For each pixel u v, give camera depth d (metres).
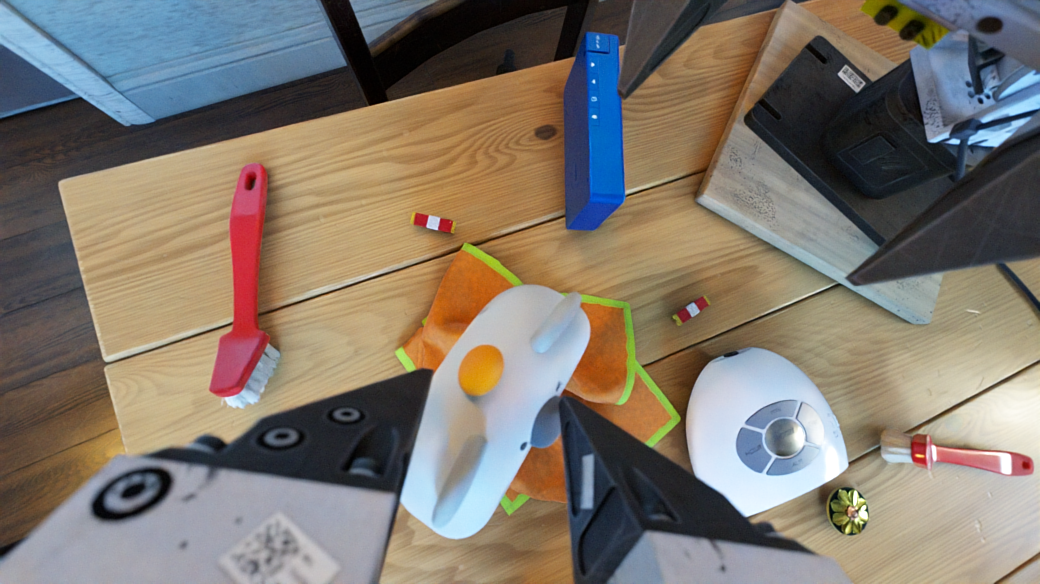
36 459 0.865
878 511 0.317
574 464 0.111
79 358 0.907
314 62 1.060
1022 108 0.231
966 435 0.340
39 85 0.926
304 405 0.085
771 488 0.258
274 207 0.287
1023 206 0.094
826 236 0.335
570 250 0.315
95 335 0.919
